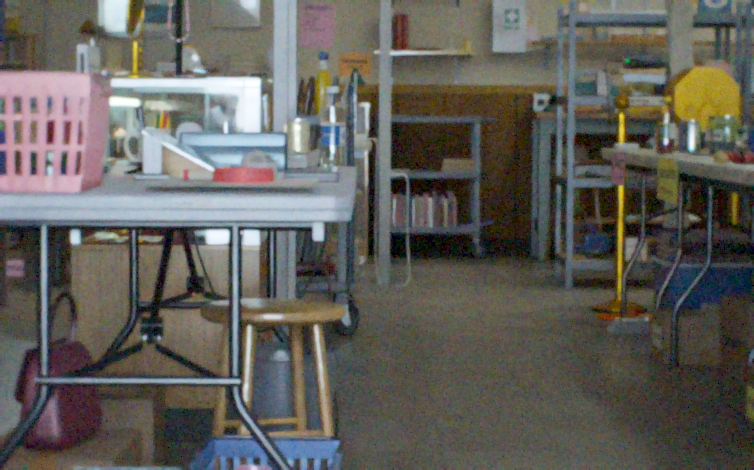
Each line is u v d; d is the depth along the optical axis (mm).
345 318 7753
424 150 12456
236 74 12028
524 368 6773
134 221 3450
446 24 12410
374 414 5708
